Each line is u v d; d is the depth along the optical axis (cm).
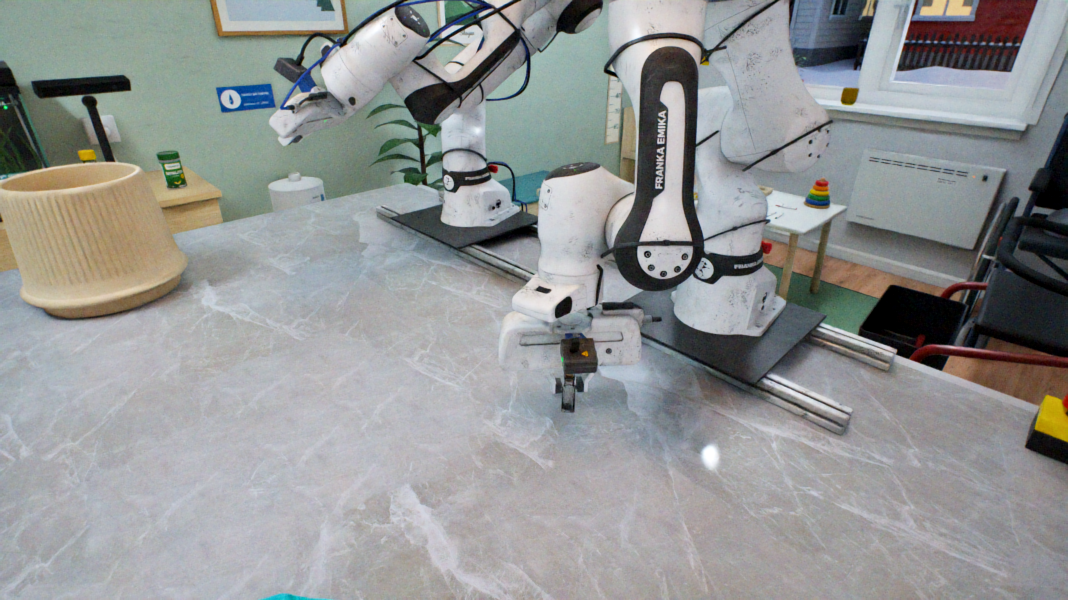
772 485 66.8
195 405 79.8
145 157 192.0
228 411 78.6
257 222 150.2
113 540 59.2
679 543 59.4
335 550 58.3
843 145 297.9
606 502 64.3
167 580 55.1
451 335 97.7
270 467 69.0
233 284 115.6
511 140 307.9
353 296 111.1
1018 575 56.2
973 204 258.6
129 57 180.0
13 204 92.7
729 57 73.4
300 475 67.8
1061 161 217.6
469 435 74.5
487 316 104.0
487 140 296.0
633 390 83.7
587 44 324.7
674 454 71.5
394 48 85.1
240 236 140.7
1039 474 68.7
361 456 70.8
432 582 55.1
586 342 68.0
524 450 72.0
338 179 244.3
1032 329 129.6
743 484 67.0
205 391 82.8
